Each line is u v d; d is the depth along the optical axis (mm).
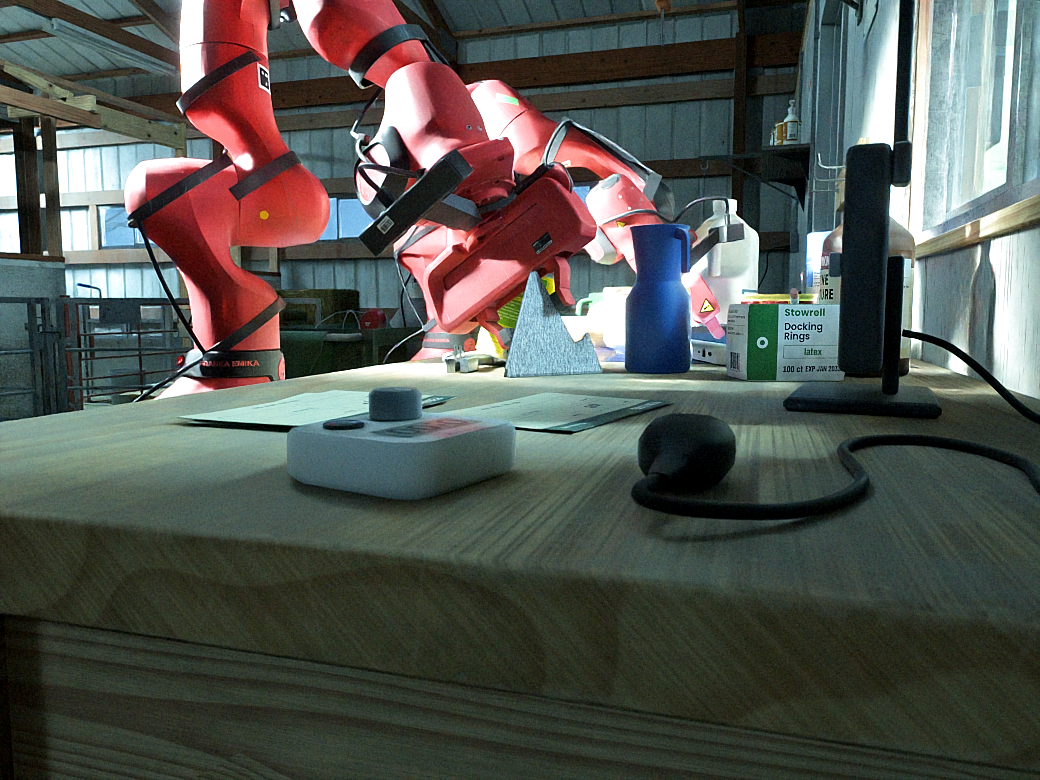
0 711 380
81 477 300
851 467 302
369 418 321
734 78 6052
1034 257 602
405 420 315
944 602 174
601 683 194
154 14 6669
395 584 209
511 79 6675
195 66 986
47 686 373
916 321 1052
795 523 237
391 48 909
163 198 951
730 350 734
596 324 1241
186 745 351
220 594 227
